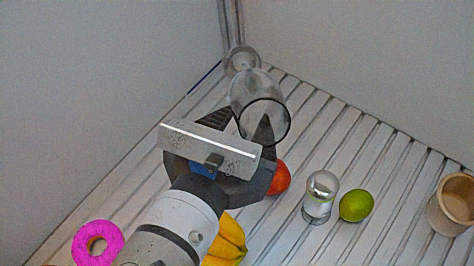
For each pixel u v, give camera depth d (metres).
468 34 0.521
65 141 0.645
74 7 0.526
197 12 0.768
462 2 0.491
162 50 0.740
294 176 0.763
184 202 0.317
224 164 0.326
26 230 0.659
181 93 0.869
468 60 0.554
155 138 0.825
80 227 0.738
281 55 0.861
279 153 0.780
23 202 0.623
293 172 0.754
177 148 0.335
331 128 0.817
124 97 0.718
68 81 0.587
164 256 0.279
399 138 0.775
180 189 0.335
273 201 0.726
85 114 0.655
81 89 0.619
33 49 0.503
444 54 0.579
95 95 0.653
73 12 0.529
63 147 0.647
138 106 0.766
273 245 0.679
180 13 0.727
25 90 0.525
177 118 0.346
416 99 0.692
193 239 0.298
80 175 0.720
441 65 0.598
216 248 0.603
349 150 0.770
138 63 0.703
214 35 0.859
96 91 0.650
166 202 0.318
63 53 0.552
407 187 0.728
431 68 0.617
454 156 0.726
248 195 0.365
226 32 0.865
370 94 0.766
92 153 0.719
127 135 0.782
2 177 0.560
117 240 0.671
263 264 0.662
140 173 0.781
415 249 0.648
